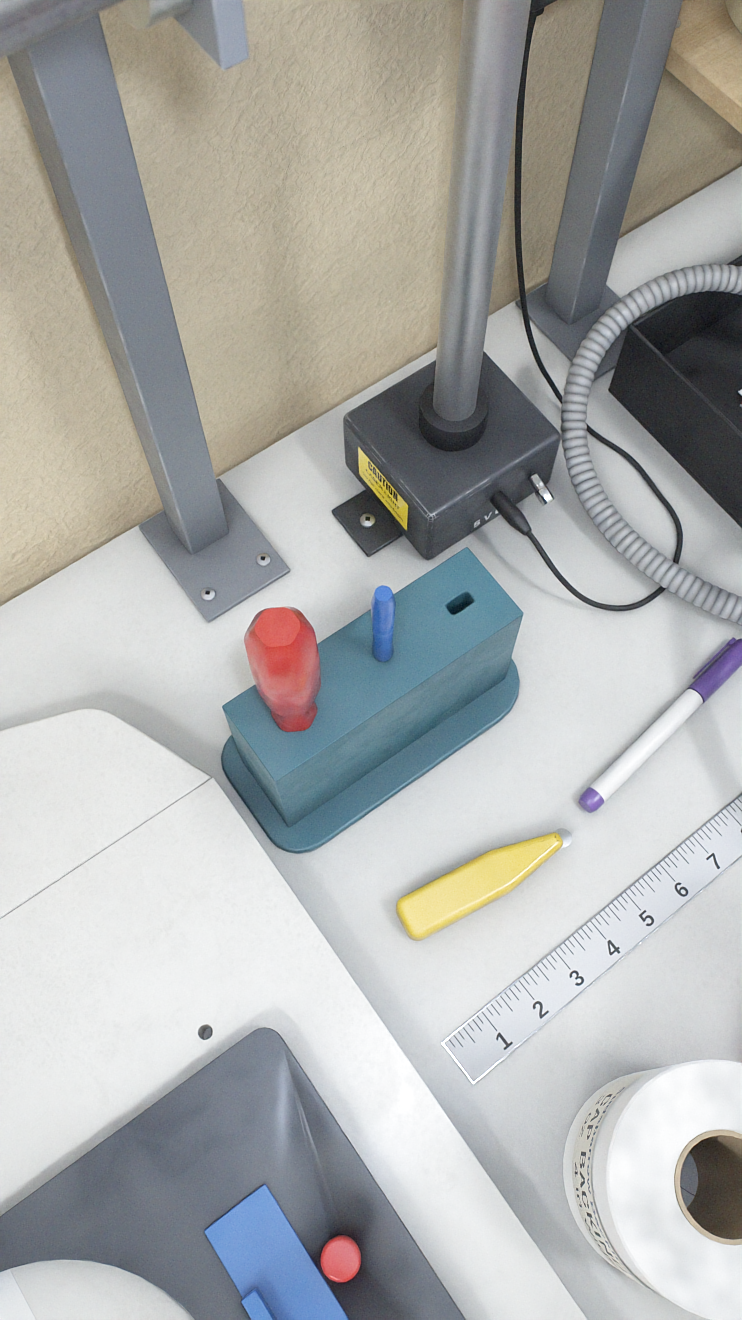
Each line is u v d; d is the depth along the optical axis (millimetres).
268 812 612
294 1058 535
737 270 667
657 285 662
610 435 714
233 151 529
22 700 644
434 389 618
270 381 694
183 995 559
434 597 564
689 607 666
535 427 651
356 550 682
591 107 603
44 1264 512
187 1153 518
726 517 690
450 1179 526
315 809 611
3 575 682
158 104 482
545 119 656
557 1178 546
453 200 487
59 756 608
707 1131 448
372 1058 547
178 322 599
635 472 703
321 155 566
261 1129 522
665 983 582
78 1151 531
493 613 560
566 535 686
